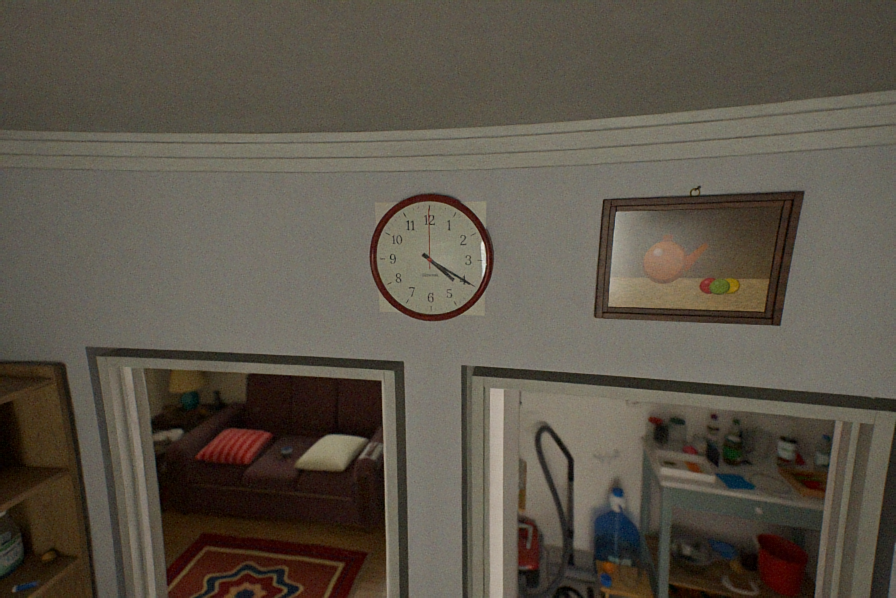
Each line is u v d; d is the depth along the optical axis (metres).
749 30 0.473
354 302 1.187
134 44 0.490
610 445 3.200
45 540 1.506
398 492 1.289
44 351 1.409
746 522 3.127
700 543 3.025
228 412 4.274
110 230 1.282
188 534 3.664
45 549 1.513
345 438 3.778
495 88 0.644
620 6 0.391
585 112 0.851
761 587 2.858
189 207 1.222
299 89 0.648
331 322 1.213
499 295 1.105
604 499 3.292
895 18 0.480
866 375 0.992
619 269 1.030
